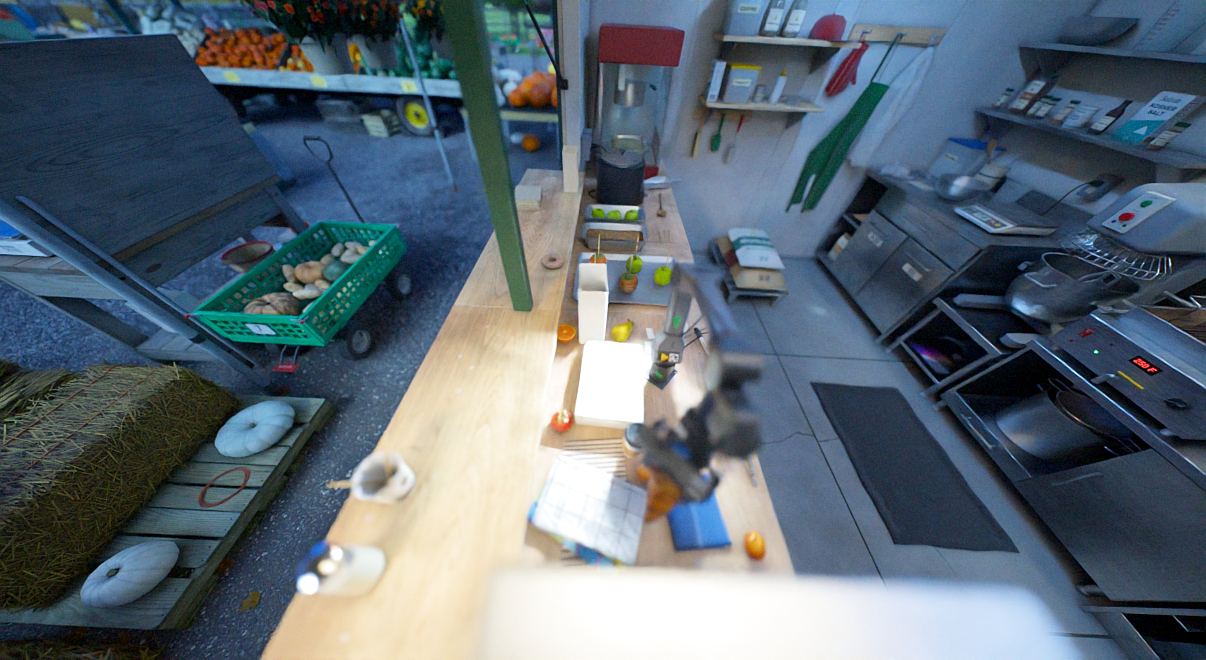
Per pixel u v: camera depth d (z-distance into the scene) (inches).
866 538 55.90
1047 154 74.19
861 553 54.29
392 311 91.77
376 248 78.81
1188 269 51.37
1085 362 51.53
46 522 41.30
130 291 47.36
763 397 75.79
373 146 191.02
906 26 71.58
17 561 39.42
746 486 28.84
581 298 34.04
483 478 23.87
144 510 50.60
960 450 68.27
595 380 33.54
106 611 42.33
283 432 58.83
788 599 8.15
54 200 46.67
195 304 70.29
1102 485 49.21
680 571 24.26
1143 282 55.31
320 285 75.16
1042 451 60.57
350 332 73.14
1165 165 54.96
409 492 22.69
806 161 93.85
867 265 92.91
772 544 25.74
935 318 80.47
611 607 7.90
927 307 77.66
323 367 77.11
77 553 43.98
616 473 29.05
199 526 49.39
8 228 49.07
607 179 62.47
